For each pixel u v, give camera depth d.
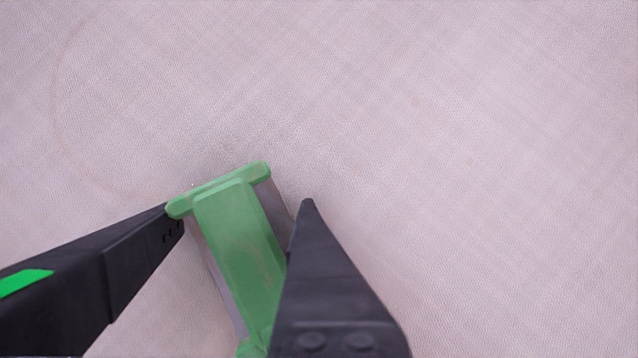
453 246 0.189
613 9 0.211
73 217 0.197
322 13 0.215
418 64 0.208
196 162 0.201
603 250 0.187
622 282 0.184
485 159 0.197
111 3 0.219
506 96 0.203
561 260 0.187
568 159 0.196
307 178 0.198
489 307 0.184
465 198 0.194
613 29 0.209
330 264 0.108
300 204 0.179
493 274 0.187
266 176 0.169
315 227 0.141
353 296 0.090
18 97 0.210
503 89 0.204
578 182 0.194
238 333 0.181
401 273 0.188
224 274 0.166
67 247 0.123
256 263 0.165
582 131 0.199
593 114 0.200
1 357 0.085
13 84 0.212
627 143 0.197
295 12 0.215
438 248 0.189
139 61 0.212
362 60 0.209
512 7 0.213
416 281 0.187
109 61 0.213
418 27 0.212
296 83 0.207
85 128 0.206
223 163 0.200
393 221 0.192
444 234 0.191
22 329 0.091
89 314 0.116
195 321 0.186
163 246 0.166
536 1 0.213
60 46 0.215
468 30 0.211
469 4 0.214
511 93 0.203
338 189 0.196
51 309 0.101
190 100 0.207
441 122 0.201
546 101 0.202
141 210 0.197
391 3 0.215
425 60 0.208
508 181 0.195
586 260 0.187
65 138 0.205
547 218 0.191
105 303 0.125
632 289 0.184
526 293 0.185
